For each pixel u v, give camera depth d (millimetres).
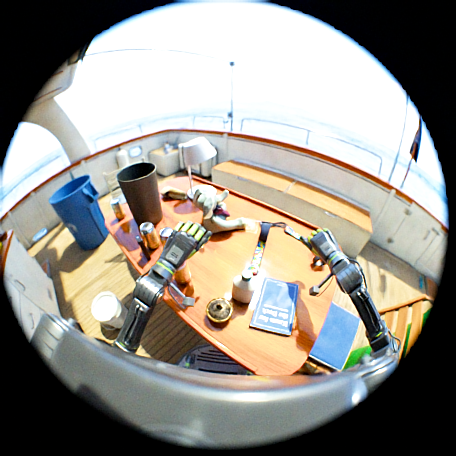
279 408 56
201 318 482
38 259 1356
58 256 1467
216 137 2557
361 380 66
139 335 343
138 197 672
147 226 652
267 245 729
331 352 486
